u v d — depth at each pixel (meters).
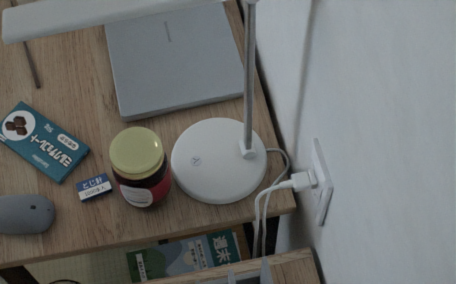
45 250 0.915
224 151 0.987
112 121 1.034
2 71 1.085
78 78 1.078
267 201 0.953
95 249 0.928
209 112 1.044
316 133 0.793
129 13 0.642
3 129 1.009
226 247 1.653
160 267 1.621
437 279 0.476
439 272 0.470
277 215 0.970
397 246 0.560
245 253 1.670
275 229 1.046
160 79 1.056
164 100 1.034
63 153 0.987
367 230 0.646
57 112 1.042
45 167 0.974
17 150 0.989
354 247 0.710
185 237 1.691
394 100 0.503
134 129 0.876
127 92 1.042
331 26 0.638
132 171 0.843
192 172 0.968
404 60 0.466
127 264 1.648
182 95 1.040
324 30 0.666
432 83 0.425
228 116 1.041
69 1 0.648
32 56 1.103
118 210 0.952
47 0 0.650
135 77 1.058
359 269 0.705
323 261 0.893
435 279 0.480
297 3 0.759
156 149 0.861
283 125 1.004
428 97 0.436
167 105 1.029
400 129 0.502
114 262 1.651
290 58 0.859
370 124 0.575
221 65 1.072
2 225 0.905
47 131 1.008
